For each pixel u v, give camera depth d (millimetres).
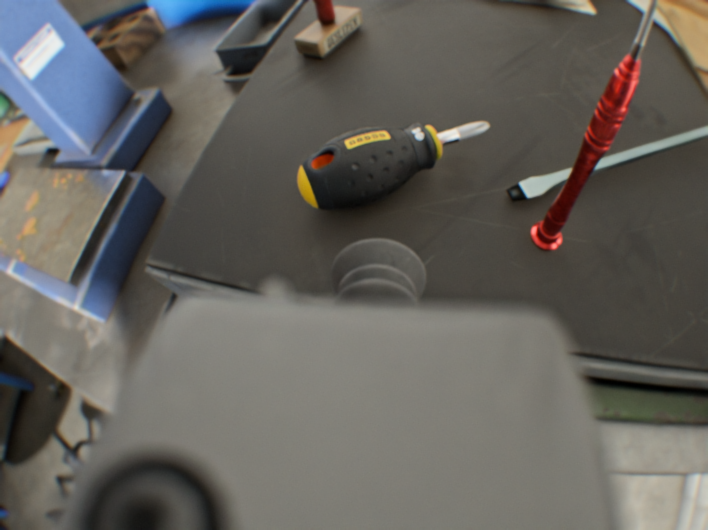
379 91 227
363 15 281
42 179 363
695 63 198
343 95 230
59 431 1160
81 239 294
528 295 153
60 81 301
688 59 208
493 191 179
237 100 249
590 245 157
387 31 262
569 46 229
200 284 190
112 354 306
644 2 261
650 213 158
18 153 534
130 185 334
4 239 331
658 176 167
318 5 229
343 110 223
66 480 1056
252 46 417
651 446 140
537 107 202
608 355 134
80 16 633
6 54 222
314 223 188
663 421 137
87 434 1143
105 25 611
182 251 194
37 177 369
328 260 177
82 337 321
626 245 153
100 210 306
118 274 329
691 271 140
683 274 140
